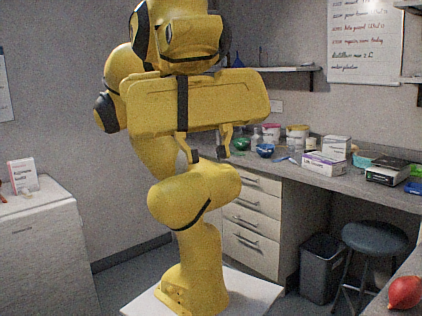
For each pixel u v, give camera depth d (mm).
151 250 2618
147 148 850
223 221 2192
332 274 1861
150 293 933
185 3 432
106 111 834
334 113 1992
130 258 2496
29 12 1697
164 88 429
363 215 1992
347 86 1882
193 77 427
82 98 2017
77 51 1931
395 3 1319
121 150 2275
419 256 846
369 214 1958
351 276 2154
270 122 2407
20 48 1712
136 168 2384
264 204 1858
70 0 1830
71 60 1919
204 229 769
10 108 1744
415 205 1169
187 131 433
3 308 1358
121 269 2369
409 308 661
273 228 1846
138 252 2535
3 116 1727
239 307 863
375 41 1676
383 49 1654
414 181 1391
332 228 2195
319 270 1828
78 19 1889
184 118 426
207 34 396
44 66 1822
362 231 1480
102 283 2207
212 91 446
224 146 443
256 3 2235
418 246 894
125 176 2337
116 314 1907
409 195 1249
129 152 2320
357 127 1896
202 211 748
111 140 2210
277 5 2109
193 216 735
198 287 817
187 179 744
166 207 699
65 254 1523
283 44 2154
